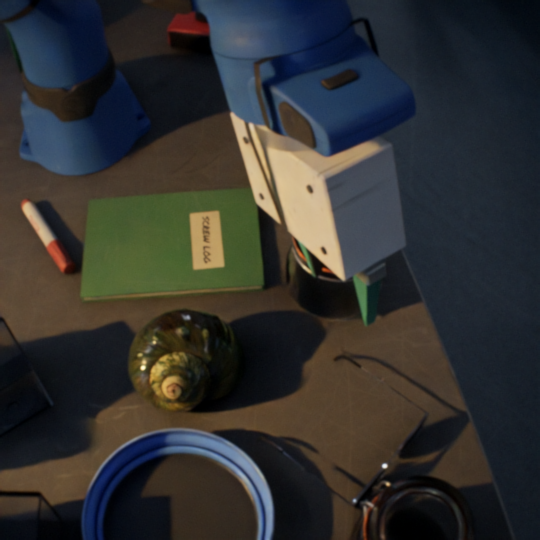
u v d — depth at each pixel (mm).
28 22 739
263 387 763
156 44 1100
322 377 767
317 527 677
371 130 377
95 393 765
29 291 841
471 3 2620
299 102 380
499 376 1706
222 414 747
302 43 380
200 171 937
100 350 794
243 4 368
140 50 1093
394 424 734
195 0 406
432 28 2507
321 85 385
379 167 430
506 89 2306
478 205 2010
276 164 472
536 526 1491
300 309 815
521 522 1499
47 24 748
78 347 797
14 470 718
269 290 830
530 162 2107
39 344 801
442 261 1902
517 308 1813
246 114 425
